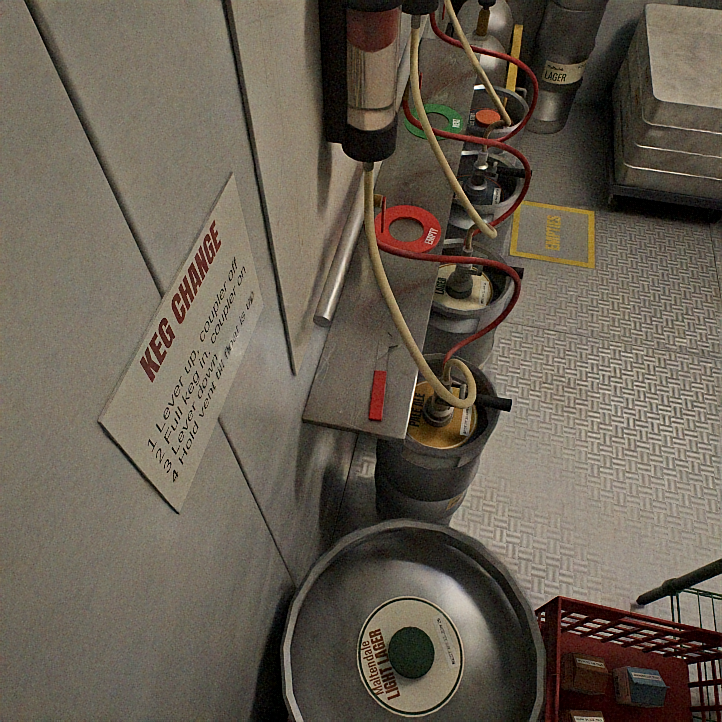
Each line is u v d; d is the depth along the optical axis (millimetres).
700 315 1925
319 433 978
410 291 924
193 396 398
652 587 1443
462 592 945
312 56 513
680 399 1745
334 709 854
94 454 290
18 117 201
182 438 393
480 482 1594
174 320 346
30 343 229
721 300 1967
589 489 1585
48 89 212
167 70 290
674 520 1538
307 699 868
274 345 589
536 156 2385
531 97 2369
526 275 2019
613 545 1500
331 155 658
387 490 1299
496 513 1546
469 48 1027
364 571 965
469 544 924
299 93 496
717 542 1507
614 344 1857
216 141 362
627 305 1947
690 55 2094
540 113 2389
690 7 2127
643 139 1919
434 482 1127
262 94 411
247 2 357
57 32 211
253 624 743
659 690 993
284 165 493
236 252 427
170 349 348
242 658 717
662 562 1477
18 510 241
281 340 612
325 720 850
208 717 608
